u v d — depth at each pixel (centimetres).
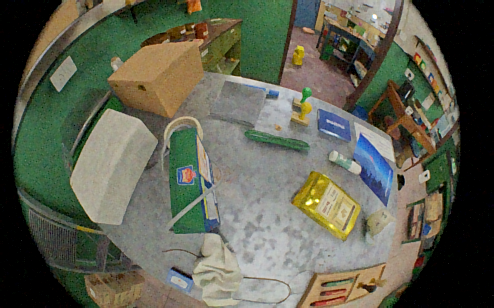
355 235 20.1
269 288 16.9
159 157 30.4
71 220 23.8
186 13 72.7
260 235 22.8
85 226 30.7
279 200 25.9
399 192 87.5
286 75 173.7
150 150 29.3
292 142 30.6
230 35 87.4
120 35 39.1
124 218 22.9
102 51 34.4
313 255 19.7
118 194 21.0
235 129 33.7
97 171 18.2
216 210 22.7
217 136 32.9
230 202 26.0
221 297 13.6
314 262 18.9
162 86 27.9
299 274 17.9
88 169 18.1
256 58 130.1
